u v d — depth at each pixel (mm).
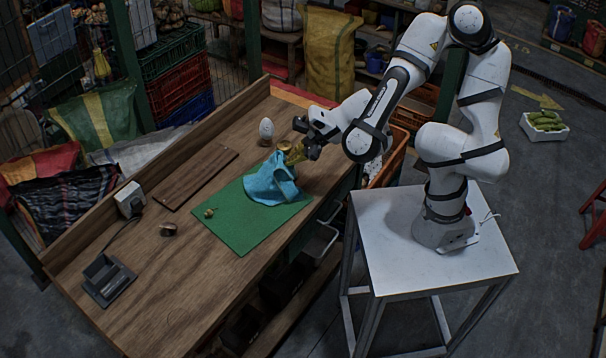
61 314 1790
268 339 1600
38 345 1637
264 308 1702
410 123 2662
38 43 1702
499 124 2995
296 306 1714
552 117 2855
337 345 1784
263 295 1702
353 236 1494
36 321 1734
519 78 3538
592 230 2047
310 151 1126
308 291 1768
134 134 1732
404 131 2109
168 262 1093
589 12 3837
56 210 1210
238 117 1547
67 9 1750
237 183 1308
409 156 2702
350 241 1526
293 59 3059
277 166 1170
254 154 1414
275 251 1133
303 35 2828
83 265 1064
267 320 1662
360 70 3209
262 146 1444
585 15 3908
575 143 2875
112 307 978
